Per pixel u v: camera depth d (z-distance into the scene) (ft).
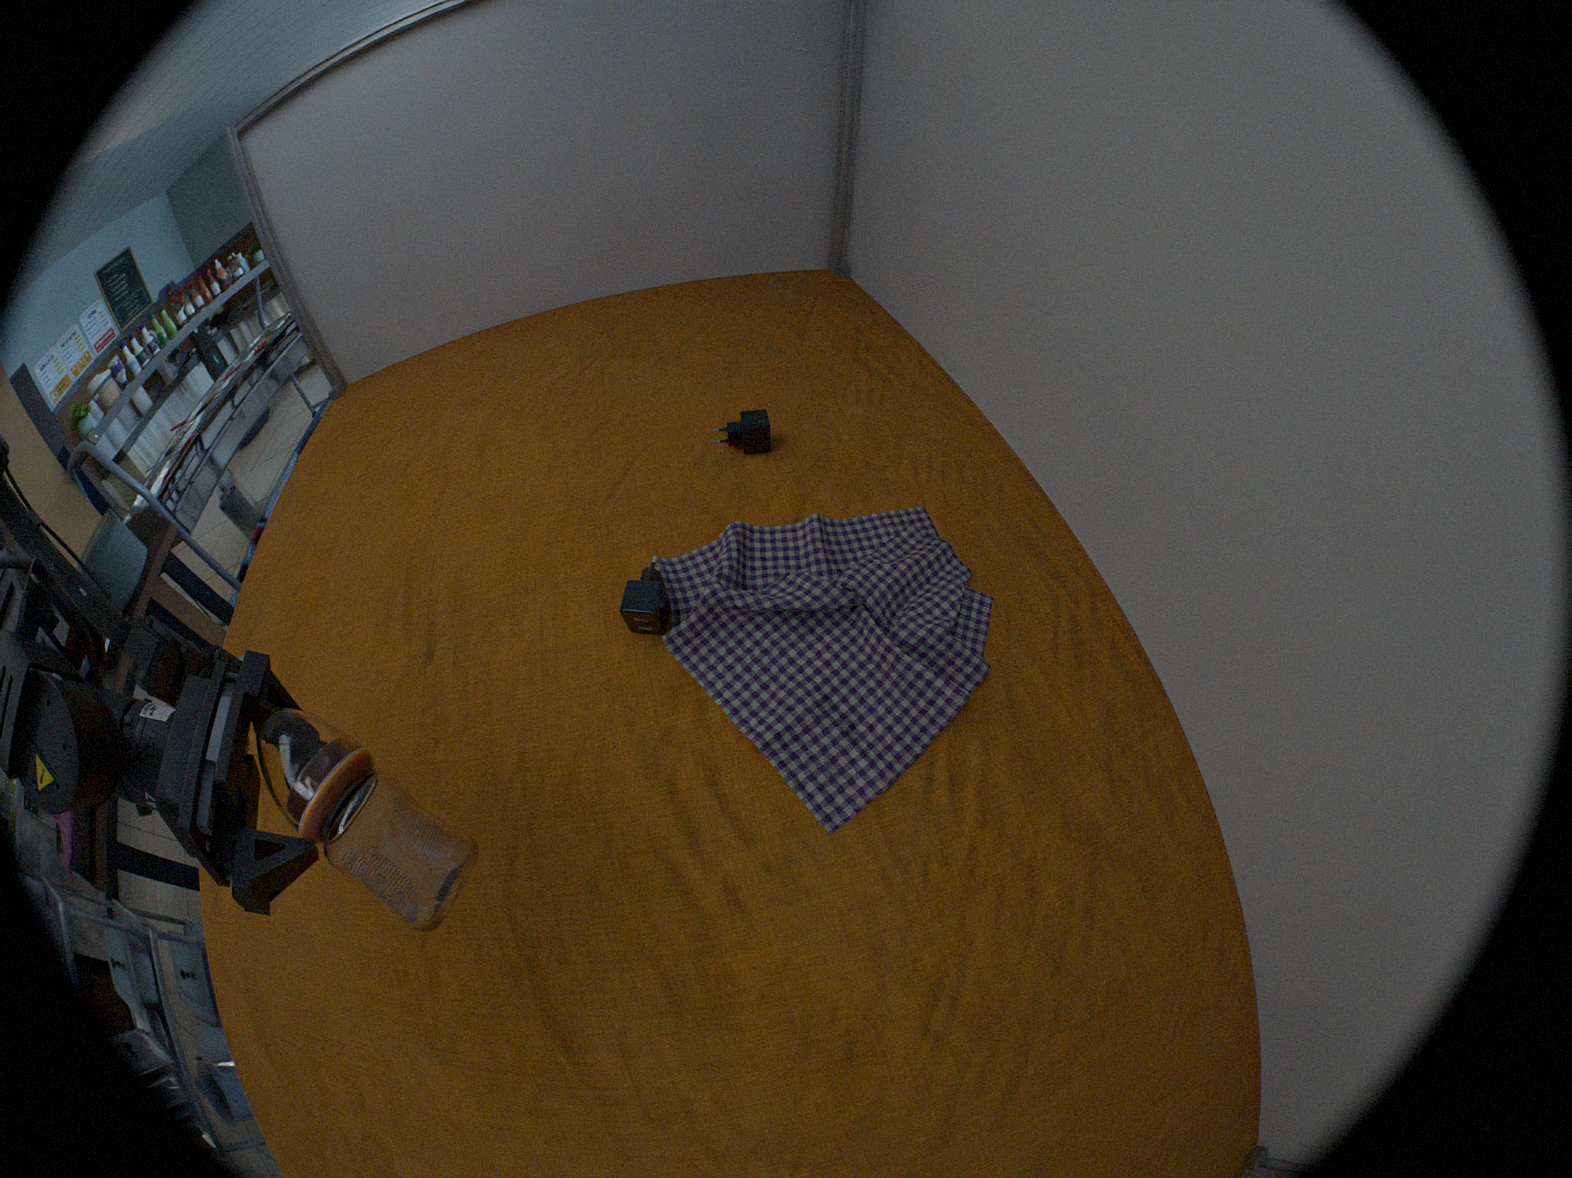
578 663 1.355
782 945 0.922
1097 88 0.687
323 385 7.965
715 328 2.506
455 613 1.440
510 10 0.959
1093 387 1.364
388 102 1.106
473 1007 0.724
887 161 2.022
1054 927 0.885
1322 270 0.373
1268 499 0.775
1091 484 1.511
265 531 1.689
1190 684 1.144
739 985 0.857
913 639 1.332
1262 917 0.639
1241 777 0.890
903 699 1.288
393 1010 0.641
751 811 1.127
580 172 2.070
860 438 1.937
